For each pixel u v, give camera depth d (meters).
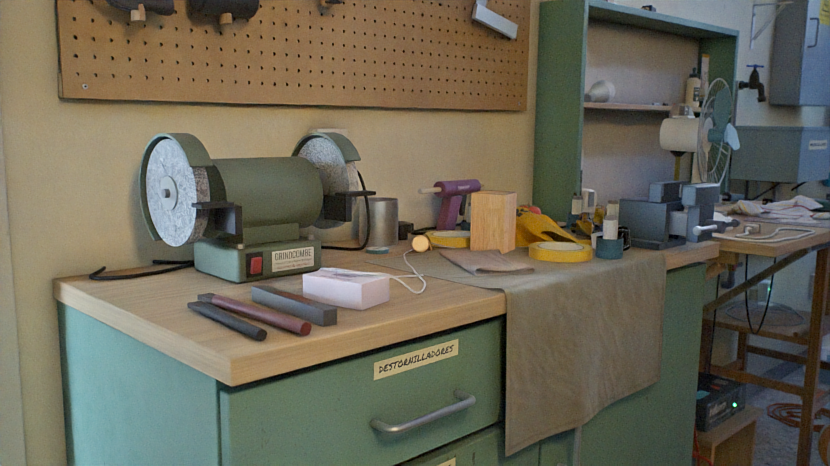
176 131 1.200
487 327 1.050
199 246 1.135
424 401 0.976
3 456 1.065
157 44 1.138
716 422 2.175
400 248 1.382
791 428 2.773
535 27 1.807
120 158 1.142
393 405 0.937
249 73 1.254
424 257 1.288
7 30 1.014
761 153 2.466
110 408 0.991
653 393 1.428
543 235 1.368
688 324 1.498
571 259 1.258
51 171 1.075
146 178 1.095
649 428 1.434
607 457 1.334
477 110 1.697
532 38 1.804
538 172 1.854
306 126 1.375
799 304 3.367
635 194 2.216
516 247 1.402
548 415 1.133
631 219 1.449
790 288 3.261
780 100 2.815
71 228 1.104
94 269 1.135
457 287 1.068
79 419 1.079
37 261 1.076
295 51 1.313
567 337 1.144
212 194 1.072
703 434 2.127
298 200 1.130
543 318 1.100
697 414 2.146
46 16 1.045
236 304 0.901
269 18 1.268
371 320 0.888
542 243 1.338
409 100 1.517
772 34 2.796
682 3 2.294
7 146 1.031
